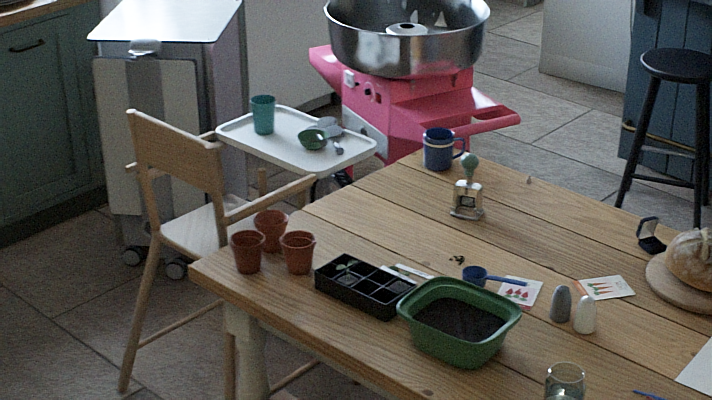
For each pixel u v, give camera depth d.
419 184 2.700
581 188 4.300
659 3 4.100
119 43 3.350
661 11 4.107
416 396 1.960
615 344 2.084
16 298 3.579
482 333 2.029
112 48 3.361
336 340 2.101
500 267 2.343
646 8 4.140
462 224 2.516
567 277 2.305
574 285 2.272
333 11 3.355
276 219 2.421
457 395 1.946
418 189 2.676
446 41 3.068
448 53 3.095
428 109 3.147
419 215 2.555
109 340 3.367
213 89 3.393
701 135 3.761
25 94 3.675
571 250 2.408
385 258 2.379
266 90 4.588
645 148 4.135
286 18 4.531
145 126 2.673
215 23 3.457
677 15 4.064
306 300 2.228
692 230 2.267
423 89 3.221
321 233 2.479
